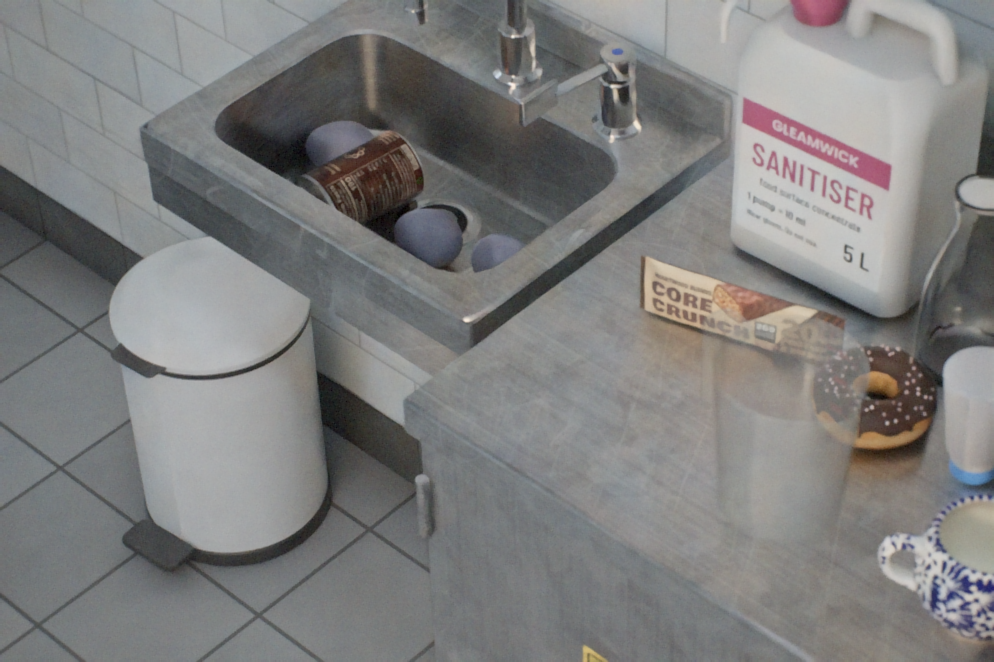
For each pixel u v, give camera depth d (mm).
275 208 2236
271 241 2277
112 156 3255
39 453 3199
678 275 1972
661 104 2334
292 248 2251
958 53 1872
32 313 3417
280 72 2406
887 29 1925
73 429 3232
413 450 3088
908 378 1894
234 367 2799
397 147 2383
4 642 2946
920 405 1875
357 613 2968
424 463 2003
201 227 2362
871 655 1730
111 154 3254
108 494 3137
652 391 1948
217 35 2892
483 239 2294
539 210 2405
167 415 2865
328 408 3192
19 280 3474
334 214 2225
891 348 1924
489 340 2001
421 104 2463
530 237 2383
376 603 2980
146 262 2917
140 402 2888
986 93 1933
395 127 2510
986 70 1925
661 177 2253
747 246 2063
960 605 1692
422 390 1956
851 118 1891
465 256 2363
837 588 1780
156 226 3272
